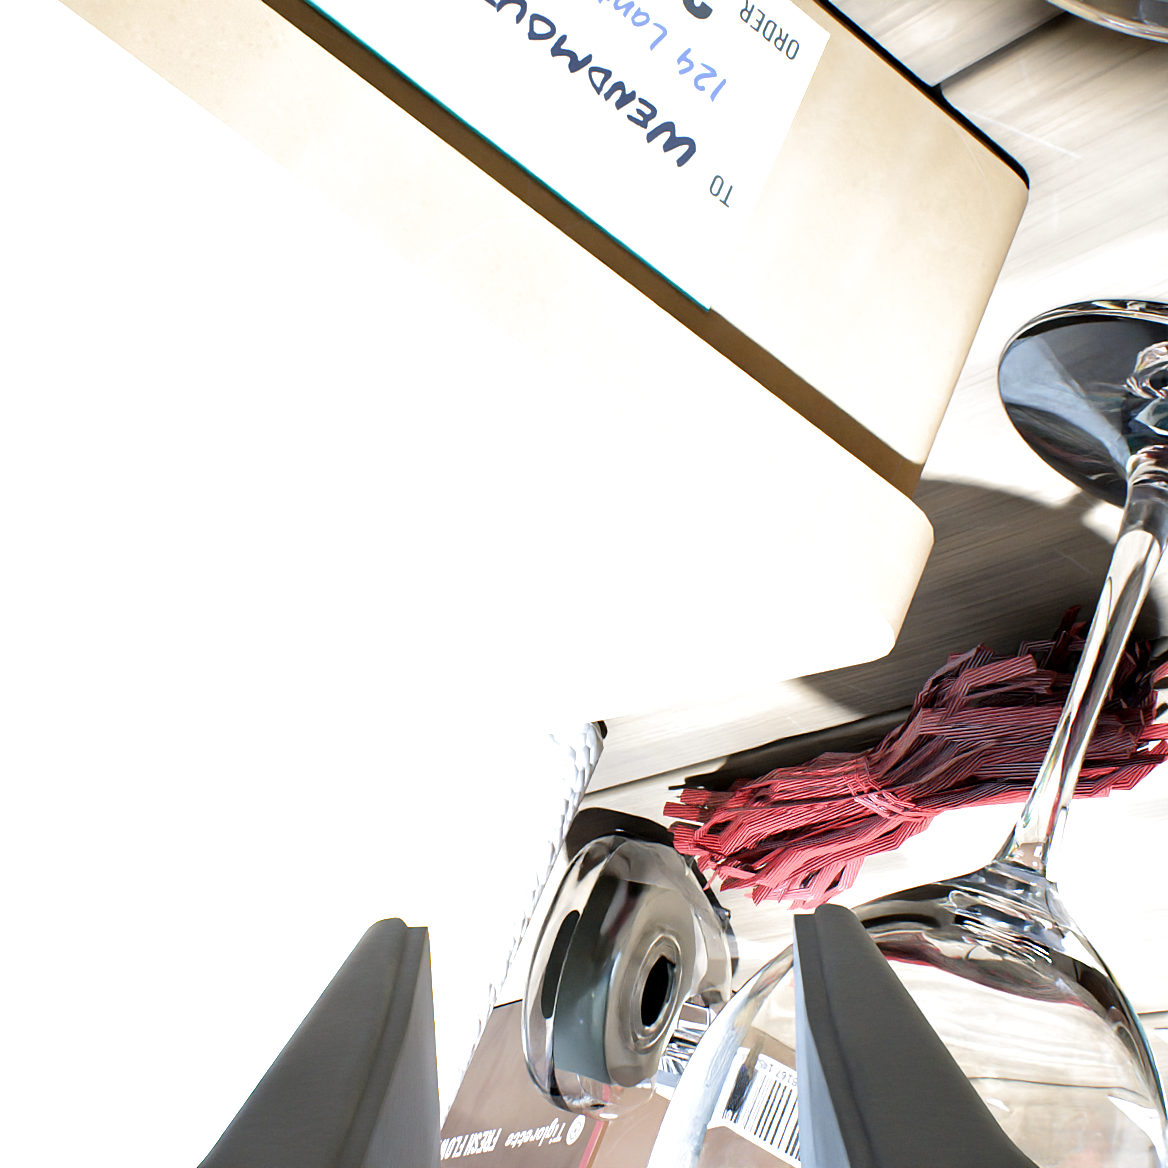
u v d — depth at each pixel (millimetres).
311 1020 132
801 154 455
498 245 414
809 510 437
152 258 431
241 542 510
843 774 685
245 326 438
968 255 471
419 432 447
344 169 401
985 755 630
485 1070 985
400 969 138
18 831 669
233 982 685
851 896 796
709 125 445
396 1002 135
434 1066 145
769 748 735
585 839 836
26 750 674
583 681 505
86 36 385
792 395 446
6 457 517
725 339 441
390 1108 126
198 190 408
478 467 449
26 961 663
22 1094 656
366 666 537
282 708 707
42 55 393
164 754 690
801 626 454
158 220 420
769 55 454
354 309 421
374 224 403
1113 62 454
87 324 458
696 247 440
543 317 416
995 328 530
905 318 462
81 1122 661
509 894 725
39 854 670
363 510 479
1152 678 601
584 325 420
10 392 492
